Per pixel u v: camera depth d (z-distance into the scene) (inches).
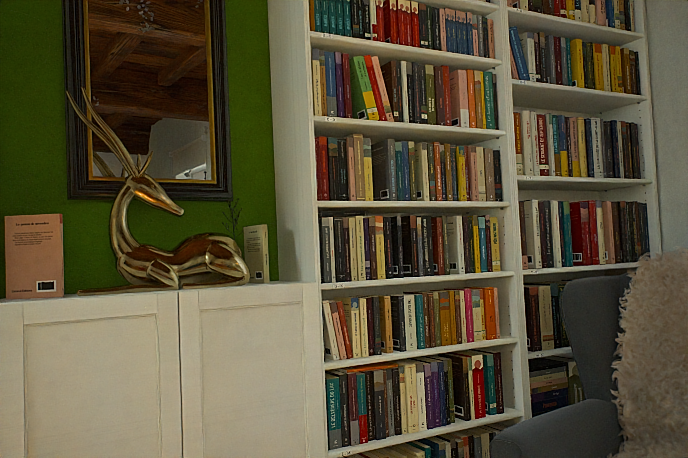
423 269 78.61
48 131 67.36
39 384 55.19
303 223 72.17
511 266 84.90
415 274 77.94
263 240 71.25
